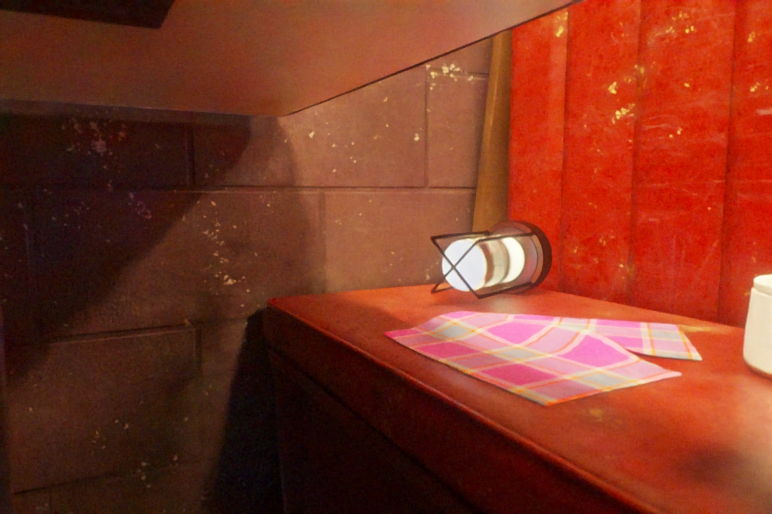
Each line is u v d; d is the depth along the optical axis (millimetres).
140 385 880
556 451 367
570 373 503
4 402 289
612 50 867
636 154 845
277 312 839
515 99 1054
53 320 821
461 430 435
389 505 697
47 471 835
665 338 626
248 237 932
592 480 329
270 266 952
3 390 288
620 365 527
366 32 452
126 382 871
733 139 726
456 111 1086
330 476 863
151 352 882
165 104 809
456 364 528
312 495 936
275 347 844
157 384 891
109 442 868
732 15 723
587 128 911
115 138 835
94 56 534
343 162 993
